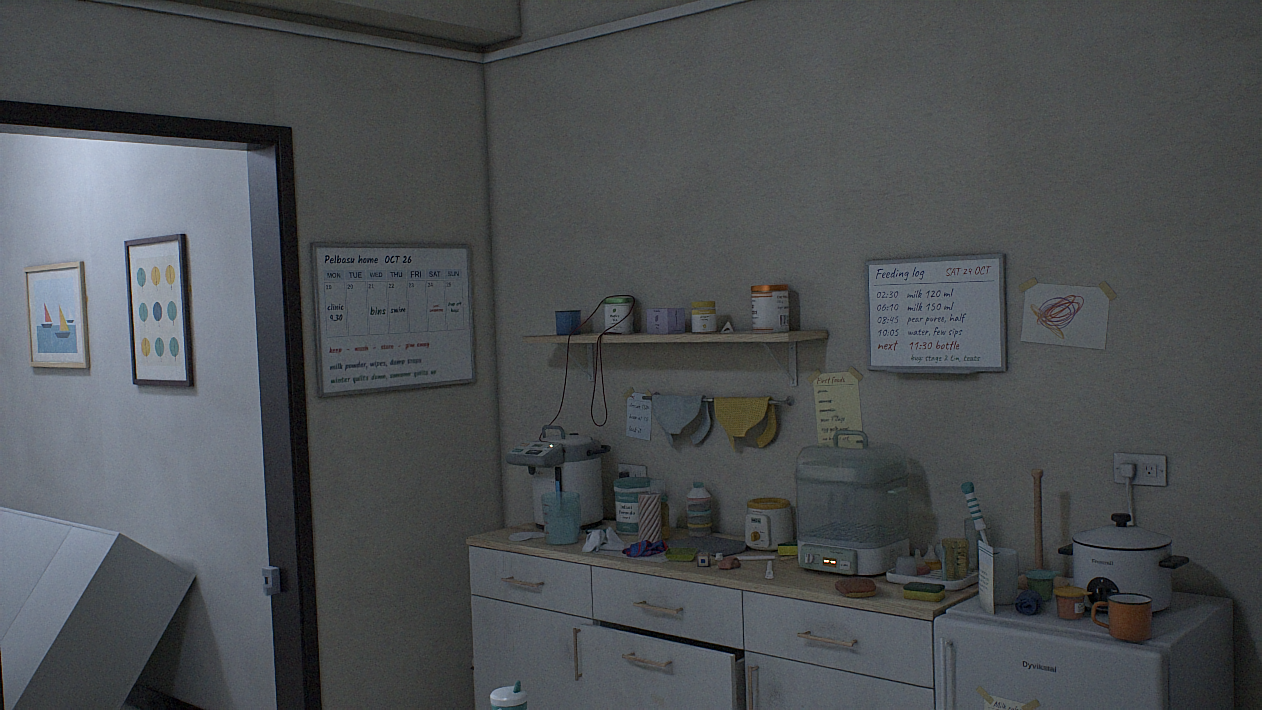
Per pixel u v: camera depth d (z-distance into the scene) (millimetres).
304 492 3730
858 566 3044
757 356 3574
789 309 3488
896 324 3249
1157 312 2806
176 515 4560
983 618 2664
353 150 3873
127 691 4289
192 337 4394
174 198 4417
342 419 3847
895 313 3249
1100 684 2434
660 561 3323
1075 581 2684
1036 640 2518
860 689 2860
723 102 3598
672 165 3743
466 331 4218
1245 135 2658
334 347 3809
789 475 3525
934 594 2784
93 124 3232
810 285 3435
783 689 3010
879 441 3319
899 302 3239
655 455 3866
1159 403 2816
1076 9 2886
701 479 3747
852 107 3308
